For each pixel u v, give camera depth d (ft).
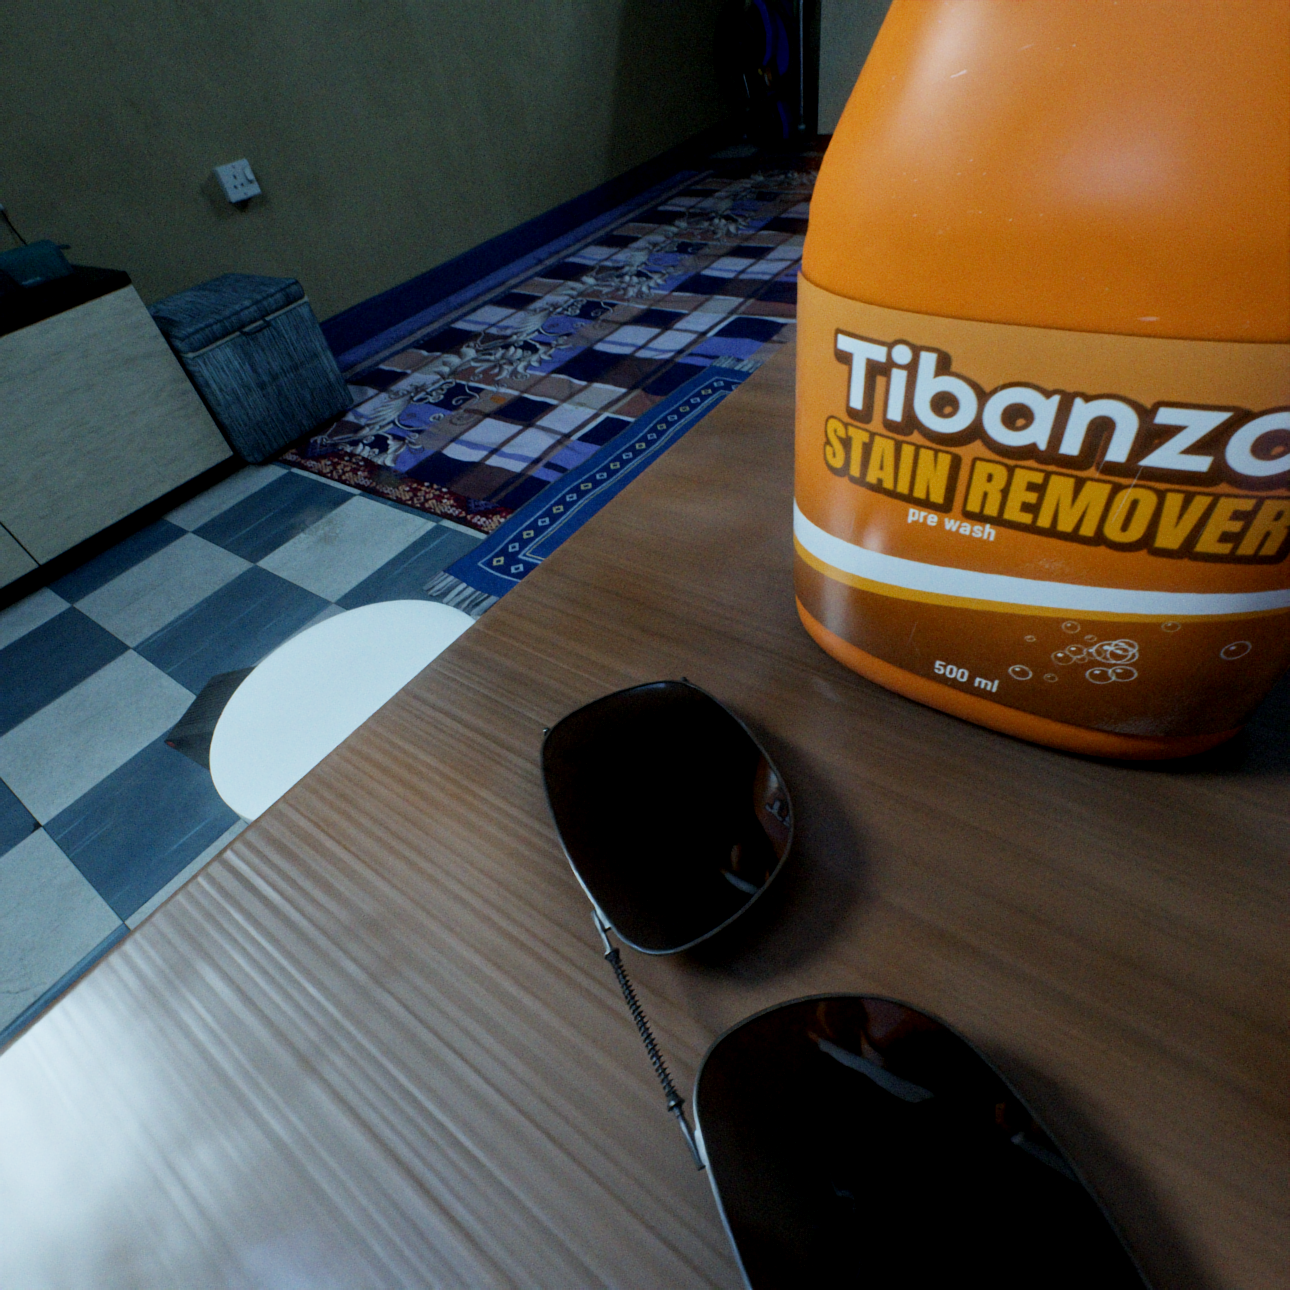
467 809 0.450
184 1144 0.340
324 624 2.323
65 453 5.249
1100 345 0.263
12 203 5.608
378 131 7.696
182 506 6.125
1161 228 0.236
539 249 9.861
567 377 6.729
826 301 0.330
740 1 11.004
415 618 2.253
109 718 4.323
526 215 9.642
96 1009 0.394
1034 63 0.238
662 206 10.437
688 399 6.020
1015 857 0.375
